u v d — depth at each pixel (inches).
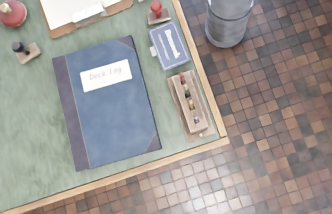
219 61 65.26
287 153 61.30
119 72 30.34
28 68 32.19
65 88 30.57
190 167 62.52
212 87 64.56
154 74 30.93
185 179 62.25
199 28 66.72
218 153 62.45
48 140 30.85
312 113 62.03
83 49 31.02
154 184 62.63
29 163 30.67
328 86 62.55
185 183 62.13
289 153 61.27
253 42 65.24
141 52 31.39
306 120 61.93
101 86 30.28
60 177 30.20
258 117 62.83
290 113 62.40
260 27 65.59
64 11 32.60
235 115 63.29
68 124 30.00
